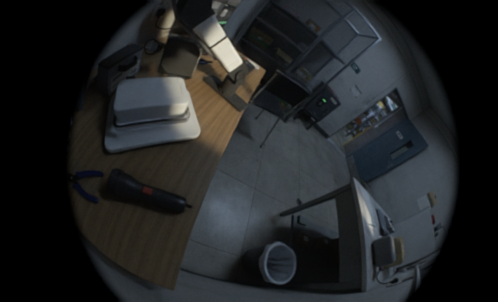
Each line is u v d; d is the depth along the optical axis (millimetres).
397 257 590
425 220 775
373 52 1634
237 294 427
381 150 2740
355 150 3514
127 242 159
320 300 407
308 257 1073
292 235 1094
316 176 2146
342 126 2972
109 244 131
